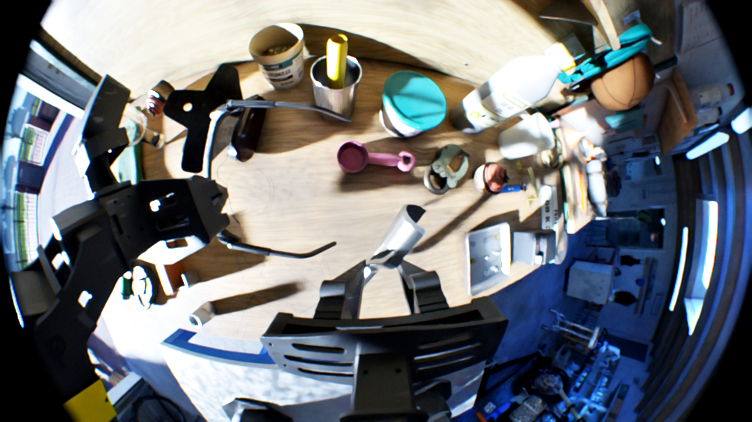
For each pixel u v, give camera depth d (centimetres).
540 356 103.2
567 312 194.2
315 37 21.8
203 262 18.8
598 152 56.8
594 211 48.6
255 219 22.1
